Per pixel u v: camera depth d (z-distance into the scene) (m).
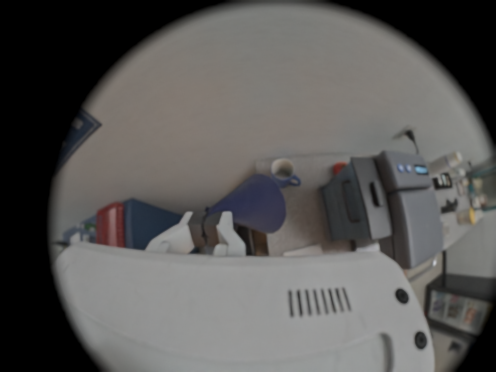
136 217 0.610
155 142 0.319
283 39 0.131
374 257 0.062
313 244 0.560
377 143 0.527
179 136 0.340
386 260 0.060
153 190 0.602
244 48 0.142
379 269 0.056
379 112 0.332
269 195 0.140
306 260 0.058
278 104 0.315
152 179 0.506
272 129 0.418
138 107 0.178
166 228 0.910
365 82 0.226
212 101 0.260
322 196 0.535
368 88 0.244
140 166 0.390
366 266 0.057
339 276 0.053
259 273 0.051
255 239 1.449
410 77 0.160
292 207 0.570
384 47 0.107
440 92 0.154
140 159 0.356
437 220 0.275
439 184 0.596
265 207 0.135
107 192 0.423
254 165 0.638
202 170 0.576
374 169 0.314
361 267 0.057
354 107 0.327
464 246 1.114
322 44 0.139
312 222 0.568
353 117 0.373
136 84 0.122
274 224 0.164
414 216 0.268
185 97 0.220
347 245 0.567
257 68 0.197
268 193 0.140
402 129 0.401
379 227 0.298
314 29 0.105
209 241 0.091
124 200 0.572
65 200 0.243
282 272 0.052
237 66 0.182
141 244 0.627
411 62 0.114
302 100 0.307
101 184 0.348
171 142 0.350
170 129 0.298
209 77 0.191
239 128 0.386
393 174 0.278
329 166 0.599
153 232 0.755
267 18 0.083
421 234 0.265
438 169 0.510
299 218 0.567
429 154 0.576
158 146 0.341
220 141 0.425
